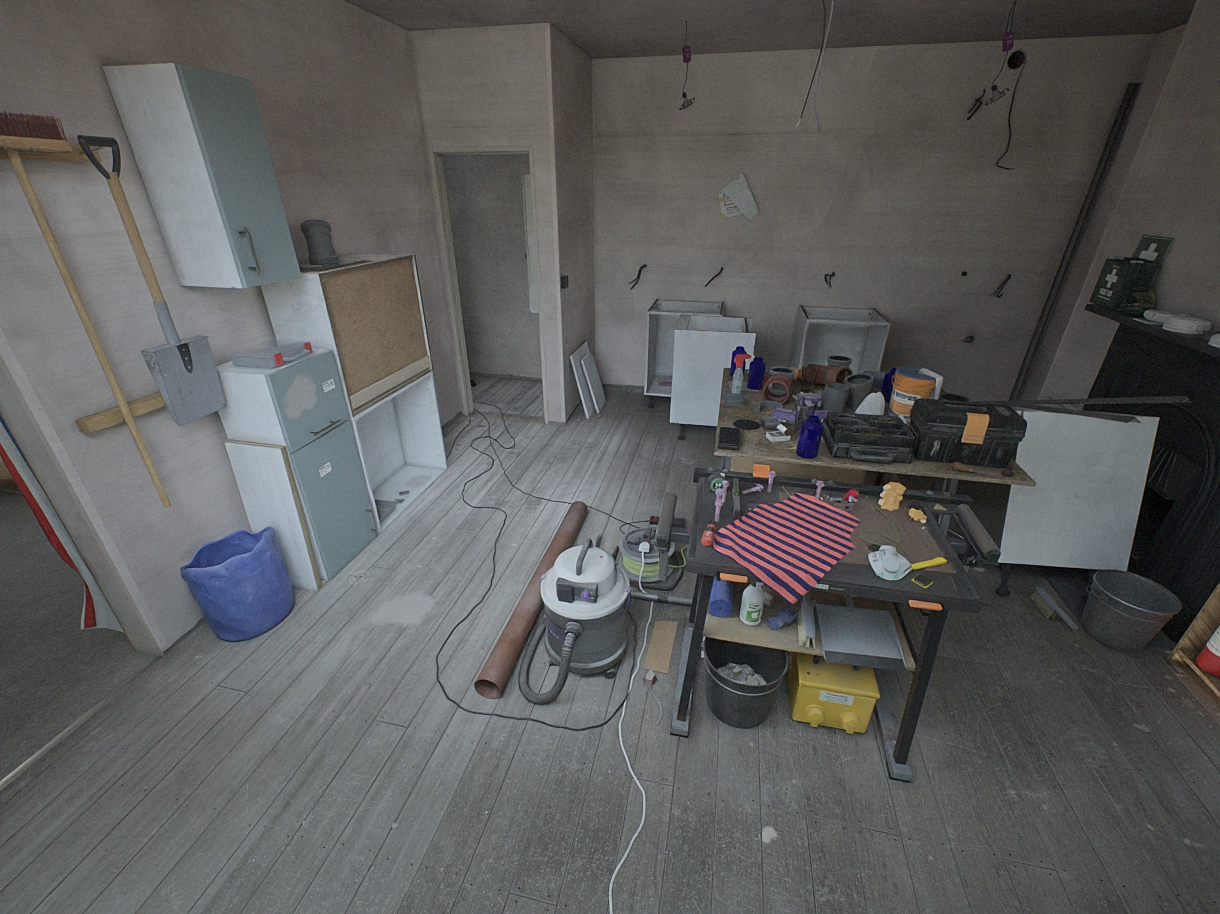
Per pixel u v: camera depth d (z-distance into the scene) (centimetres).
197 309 221.3
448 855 157.1
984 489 267.7
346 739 190.0
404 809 168.7
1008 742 189.7
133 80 180.0
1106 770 180.6
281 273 222.4
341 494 266.8
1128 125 355.7
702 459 386.4
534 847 159.1
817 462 217.9
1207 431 230.1
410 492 340.1
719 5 287.8
